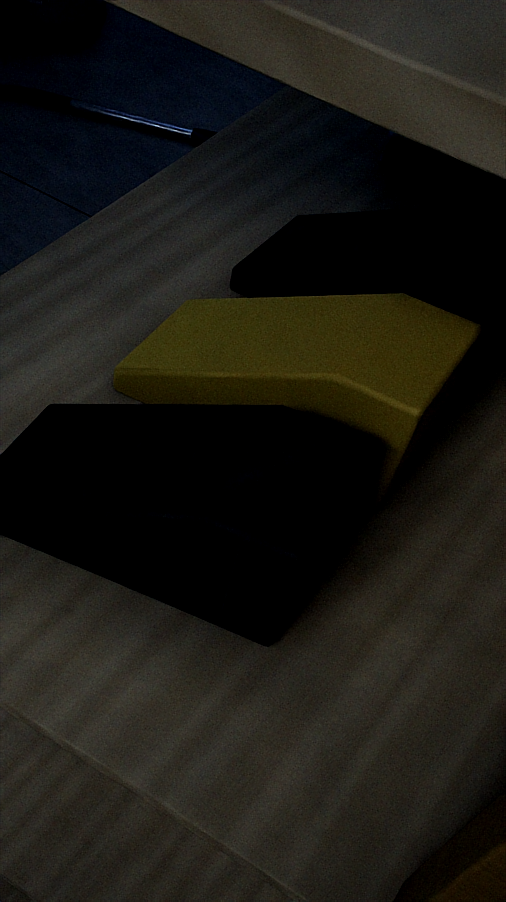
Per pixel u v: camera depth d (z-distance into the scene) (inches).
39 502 19.61
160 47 131.98
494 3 6.17
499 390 26.22
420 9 6.01
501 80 5.62
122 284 26.86
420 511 23.19
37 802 32.82
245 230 29.13
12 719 34.43
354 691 19.96
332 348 21.23
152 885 31.72
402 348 21.11
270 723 19.27
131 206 29.08
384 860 17.97
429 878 15.26
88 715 18.88
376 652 20.60
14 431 23.06
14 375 24.18
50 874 31.54
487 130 5.66
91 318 25.84
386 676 20.28
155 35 133.63
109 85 124.71
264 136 32.35
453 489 23.77
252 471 18.34
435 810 18.67
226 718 19.21
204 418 20.08
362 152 32.54
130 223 28.57
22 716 18.83
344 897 17.49
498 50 5.83
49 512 19.46
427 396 20.28
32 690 19.05
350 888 17.59
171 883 31.82
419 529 22.84
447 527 22.99
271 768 18.71
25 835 32.15
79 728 18.70
